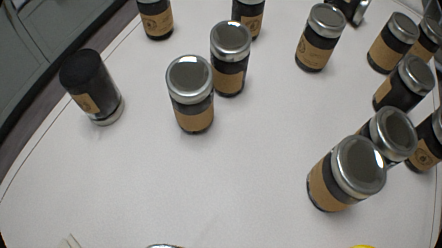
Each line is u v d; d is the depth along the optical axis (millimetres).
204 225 267
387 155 226
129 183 288
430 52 349
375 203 278
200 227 266
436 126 242
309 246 255
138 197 280
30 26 987
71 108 343
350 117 342
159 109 342
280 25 438
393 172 299
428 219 265
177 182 291
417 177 295
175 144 316
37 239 248
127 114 337
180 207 277
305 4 476
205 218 271
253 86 366
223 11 456
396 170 300
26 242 244
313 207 277
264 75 377
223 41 286
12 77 987
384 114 238
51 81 1273
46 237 250
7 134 1096
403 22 325
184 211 274
